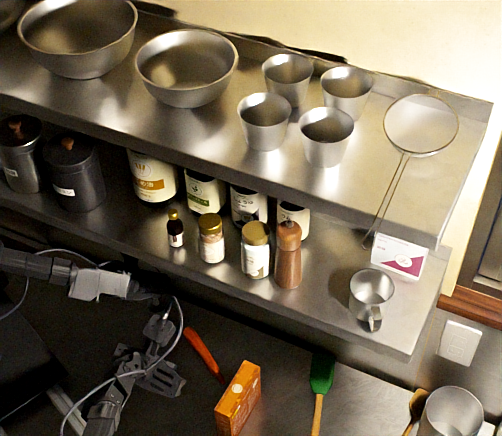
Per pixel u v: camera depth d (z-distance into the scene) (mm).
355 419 1578
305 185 982
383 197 964
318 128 1026
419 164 1006
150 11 1223
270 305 1255
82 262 1894
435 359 1521
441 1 974
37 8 1161
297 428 1566
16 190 1432
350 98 1021
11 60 1195
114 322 1764
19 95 1131
